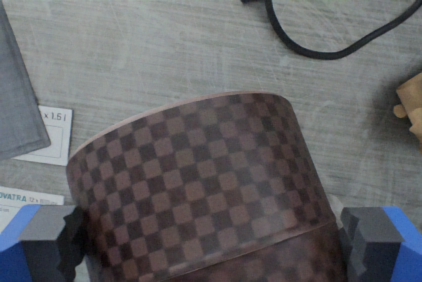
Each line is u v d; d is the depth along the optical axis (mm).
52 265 91
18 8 349
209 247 87
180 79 356
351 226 99
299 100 359
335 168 366
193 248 87
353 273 96
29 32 352
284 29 352
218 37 353
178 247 88
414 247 86
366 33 353
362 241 91
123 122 97
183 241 88
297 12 350
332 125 361
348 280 100
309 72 356
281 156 101
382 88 358
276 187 96
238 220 89
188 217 89
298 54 354
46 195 365
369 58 355
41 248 89
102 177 98
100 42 353
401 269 89
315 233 97
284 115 110
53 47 353
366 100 359
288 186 98
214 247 87
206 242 87
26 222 93
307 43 353
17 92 354
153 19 351
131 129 96
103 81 356
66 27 351
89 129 361
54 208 99
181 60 355
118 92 358
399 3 350
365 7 350
